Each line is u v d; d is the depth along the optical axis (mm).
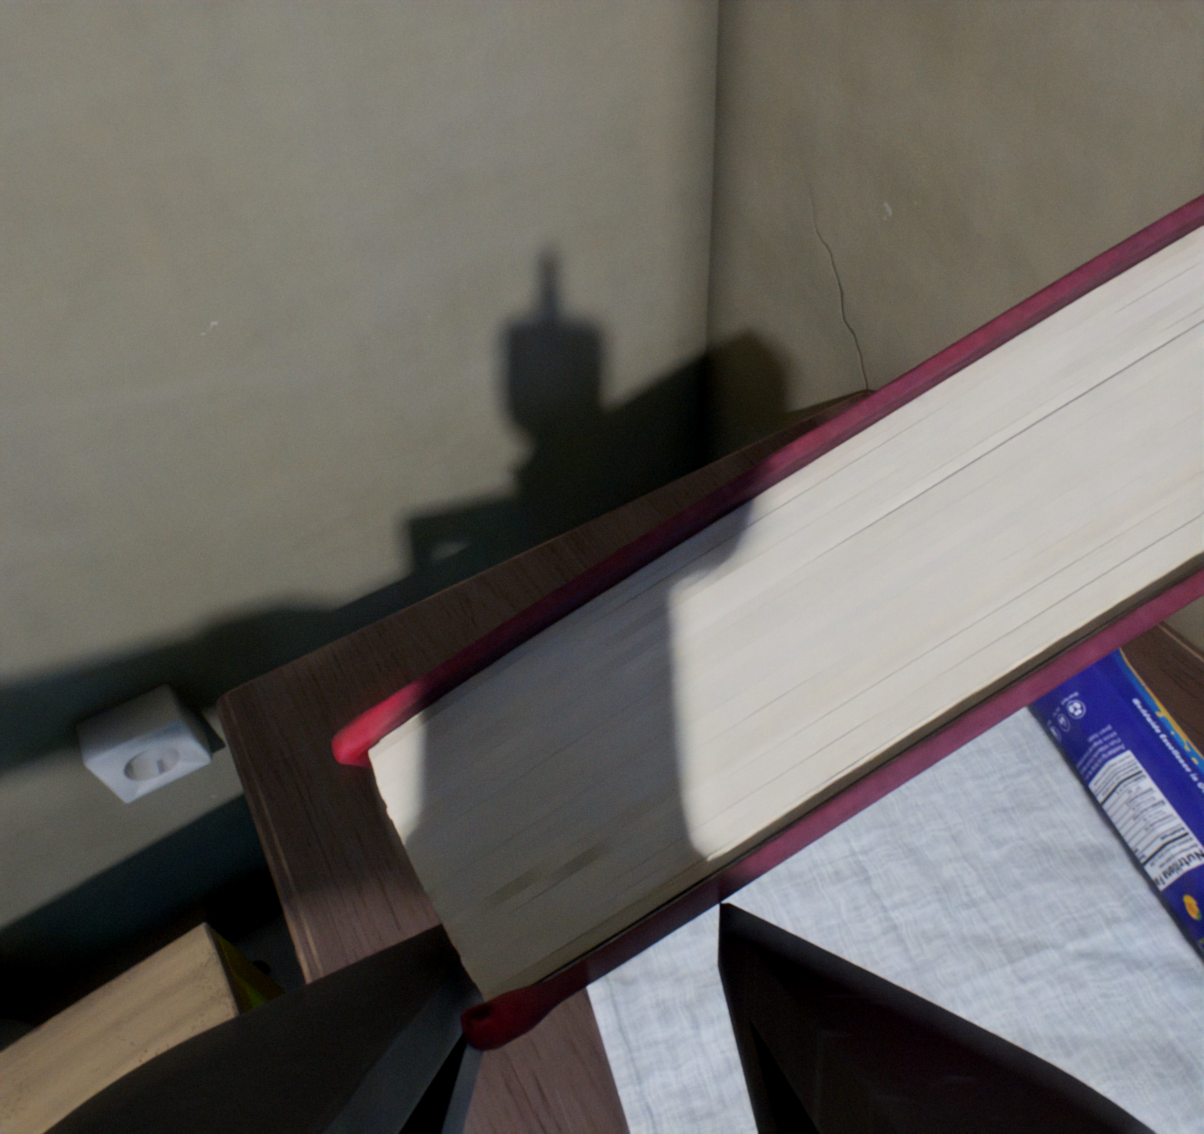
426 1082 98
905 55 501
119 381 581
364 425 694
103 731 741
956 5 462
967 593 109
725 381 820
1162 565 108
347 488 726
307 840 456
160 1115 72
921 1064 82
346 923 430
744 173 669
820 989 100
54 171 493
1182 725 467
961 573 110
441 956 109
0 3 446
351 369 657
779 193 643
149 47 479
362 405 681
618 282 727
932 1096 77
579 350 752
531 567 556
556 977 97
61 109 479
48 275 523
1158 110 400
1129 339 118
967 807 445
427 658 519
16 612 653
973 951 405
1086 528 110
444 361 692
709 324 803
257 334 605
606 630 112
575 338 742
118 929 957
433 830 107
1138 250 118
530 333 716
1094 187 437
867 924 414
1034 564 109
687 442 904
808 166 605
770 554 113
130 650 726
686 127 666
